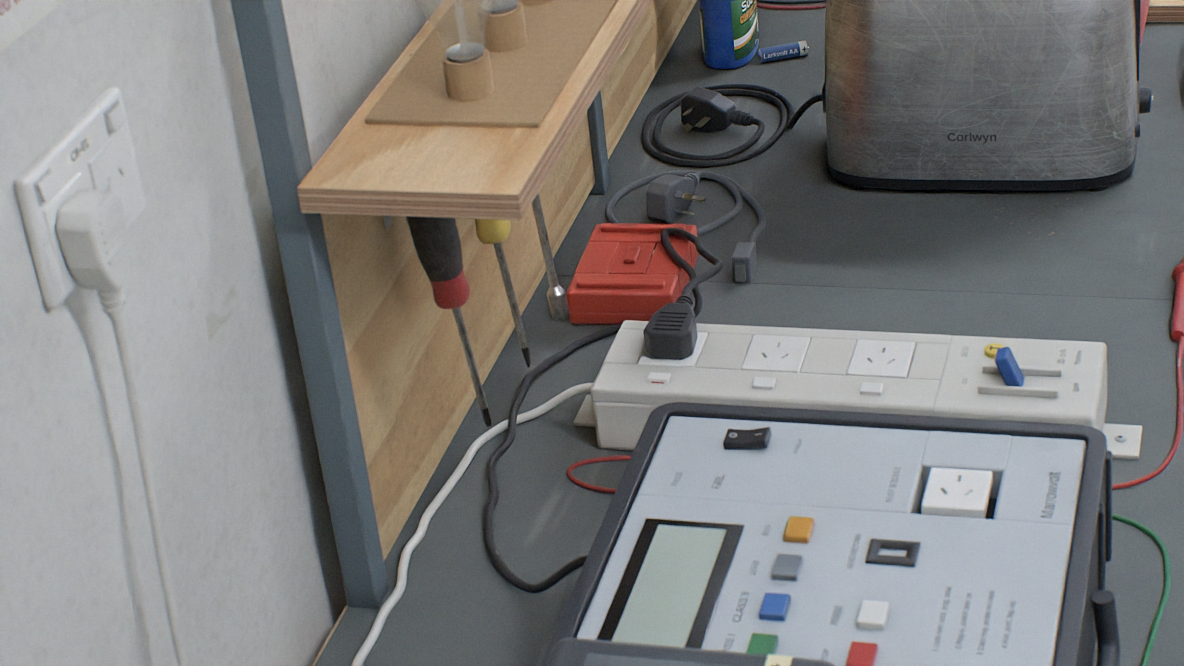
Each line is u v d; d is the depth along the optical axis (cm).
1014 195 205.8
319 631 164.4
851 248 200.8
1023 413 166.3
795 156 217.1
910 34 200.3
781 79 231.9
